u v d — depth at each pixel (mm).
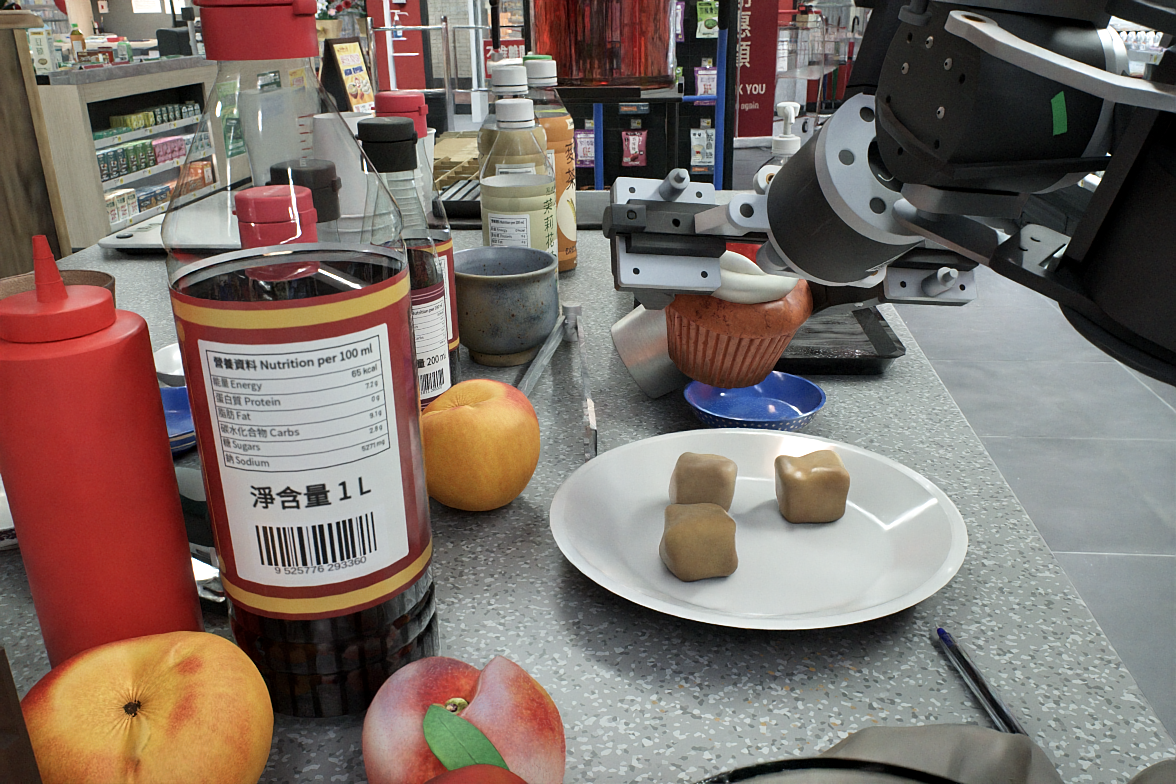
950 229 325
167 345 821
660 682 407
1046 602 455
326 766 365
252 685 325
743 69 7674
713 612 418
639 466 553
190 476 457
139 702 314
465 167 2001
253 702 322
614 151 4398
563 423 656
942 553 453
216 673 318
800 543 492
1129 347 281
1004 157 291
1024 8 283
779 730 379
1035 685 401
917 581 435
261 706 325
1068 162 289
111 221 4578
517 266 792
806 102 10158
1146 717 382
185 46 5535
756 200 391
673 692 401
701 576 457
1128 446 2658
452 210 1233
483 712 325
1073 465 2558
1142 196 272
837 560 477
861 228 347
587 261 1055
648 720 386
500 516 540
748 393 676
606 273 1008
